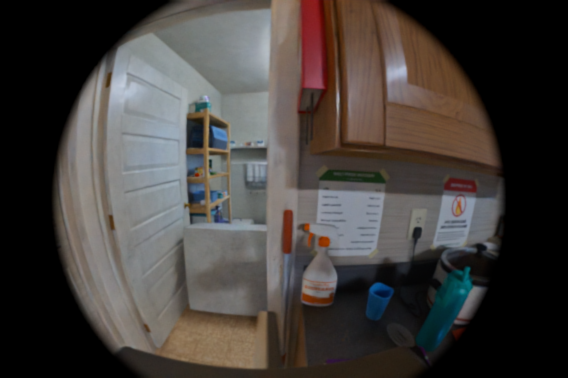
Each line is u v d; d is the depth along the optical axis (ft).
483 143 0.658
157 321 3.496
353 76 0.656
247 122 9.302
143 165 3.398
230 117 9.277
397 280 1.927
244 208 10.274
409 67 0.625
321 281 1.689
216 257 4.754
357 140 0.715
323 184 1.802
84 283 2.202
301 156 1.760
